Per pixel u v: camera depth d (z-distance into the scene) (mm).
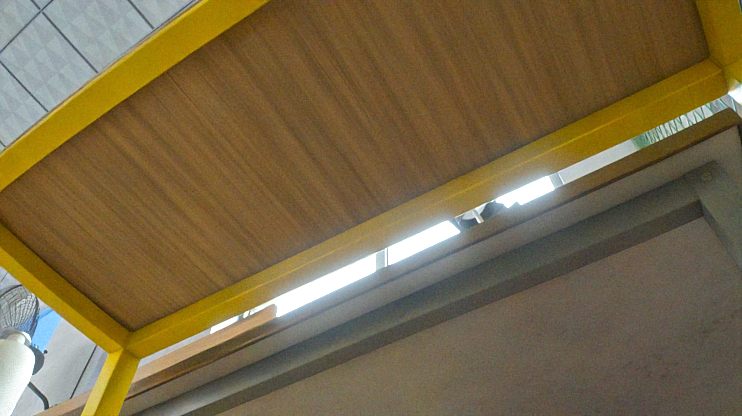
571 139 600
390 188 682
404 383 848
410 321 696
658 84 587
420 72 591
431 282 717
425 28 562
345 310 752
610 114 595
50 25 3780
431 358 811
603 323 759
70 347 3412
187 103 617
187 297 805
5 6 3682
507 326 766
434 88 601
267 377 776
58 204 706
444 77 594
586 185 626
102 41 3859
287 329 777
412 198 691
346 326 756
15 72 3993
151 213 712
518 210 661
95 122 633
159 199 698
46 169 673
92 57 3931
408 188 682
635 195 629
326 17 557
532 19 555
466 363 816
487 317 755
